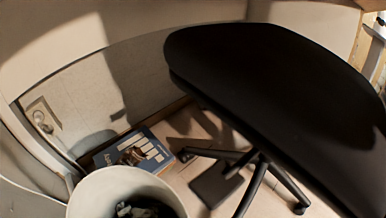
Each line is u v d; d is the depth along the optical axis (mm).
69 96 318
